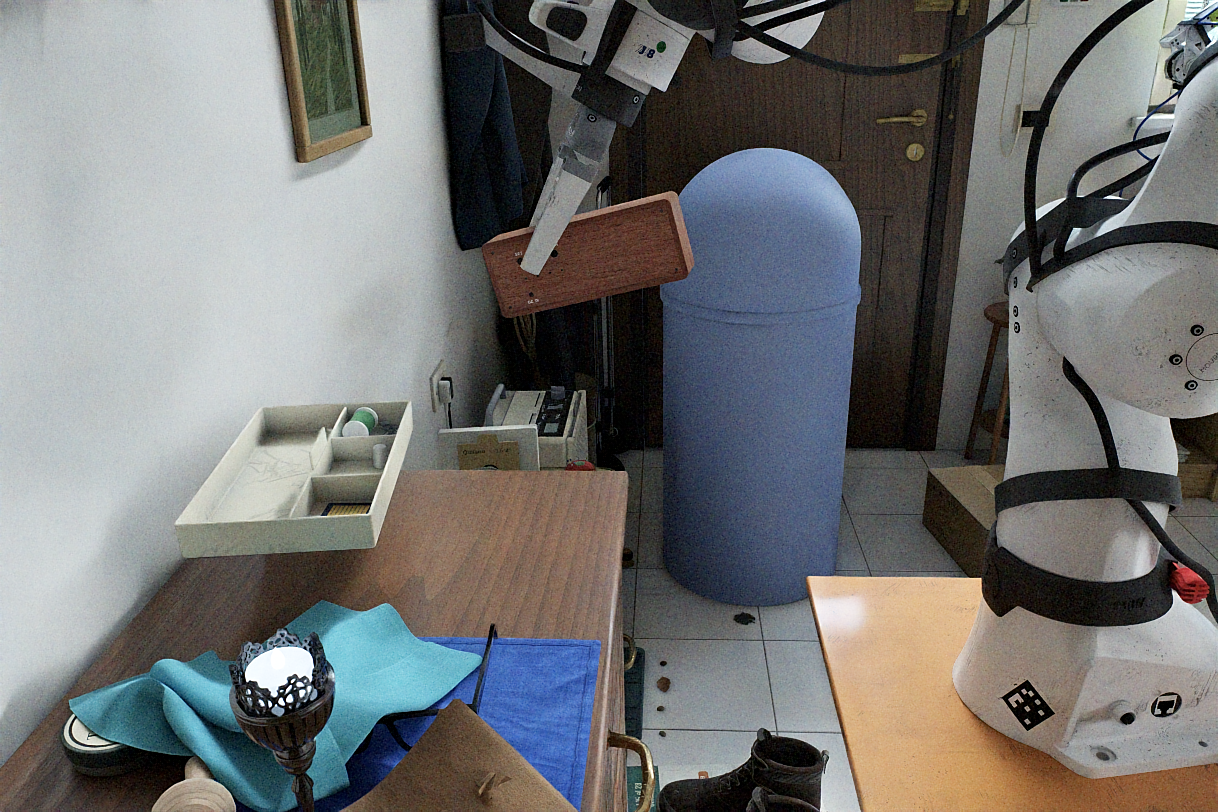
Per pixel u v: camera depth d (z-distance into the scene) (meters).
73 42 0.786
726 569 2.280
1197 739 0.696
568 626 0.823
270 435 1.052
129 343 0.867
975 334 2.951
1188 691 0.687
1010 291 0.696
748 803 1.504
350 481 0.896
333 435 0.987
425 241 1.924
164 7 0.927
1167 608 0.678
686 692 2.018
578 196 0.798
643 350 3.009
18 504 0.719
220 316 1.044
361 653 0.757
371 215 1.574
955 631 0.838
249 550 0.817
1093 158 0.661
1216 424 2.709
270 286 1.175
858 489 2.860
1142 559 0.655
